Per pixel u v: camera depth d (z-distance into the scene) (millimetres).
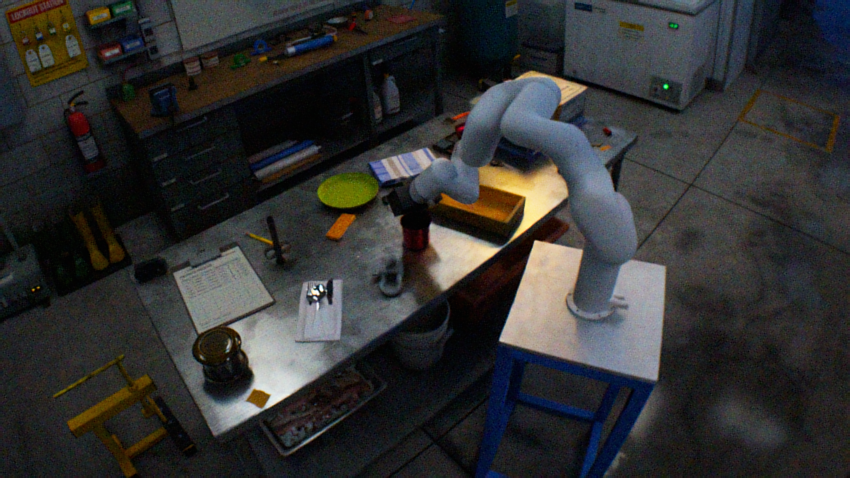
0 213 2600
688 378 1583
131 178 3280
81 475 1732
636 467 1359
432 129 1981
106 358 2306
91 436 1904
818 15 4587
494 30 3887
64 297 2760
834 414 1159
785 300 1697
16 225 2945
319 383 1089
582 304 1052
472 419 1725
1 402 2097
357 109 3780
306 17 3581
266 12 3386
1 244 2925
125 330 2466
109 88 2984
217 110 2721
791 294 1708
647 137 3117
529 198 1488
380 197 1646
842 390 1217
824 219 1995
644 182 2714
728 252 2063
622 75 3588
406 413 1587
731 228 2192
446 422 1740
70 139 2974
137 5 2926
